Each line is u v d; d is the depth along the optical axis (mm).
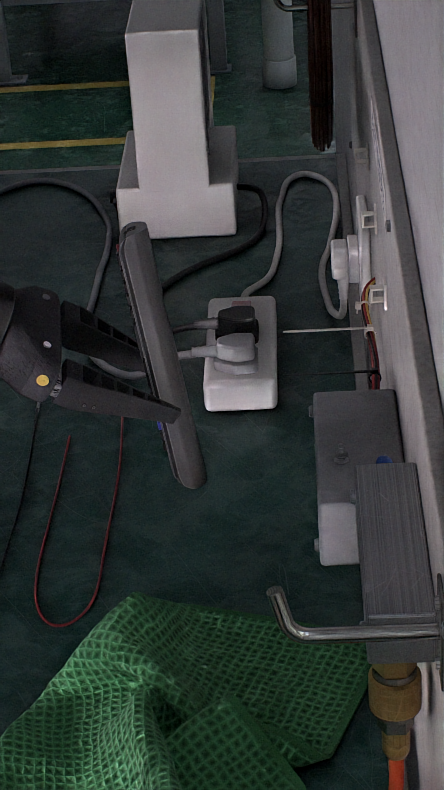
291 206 1895
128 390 1253
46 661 1234
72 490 1427
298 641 817
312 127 1618
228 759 1108
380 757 1127
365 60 1462
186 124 1777
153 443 1483
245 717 1120
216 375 1512
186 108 1769
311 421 1498
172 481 1429
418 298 1037
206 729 1116
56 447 1487
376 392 1178
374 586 877
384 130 1274
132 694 1176
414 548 904
